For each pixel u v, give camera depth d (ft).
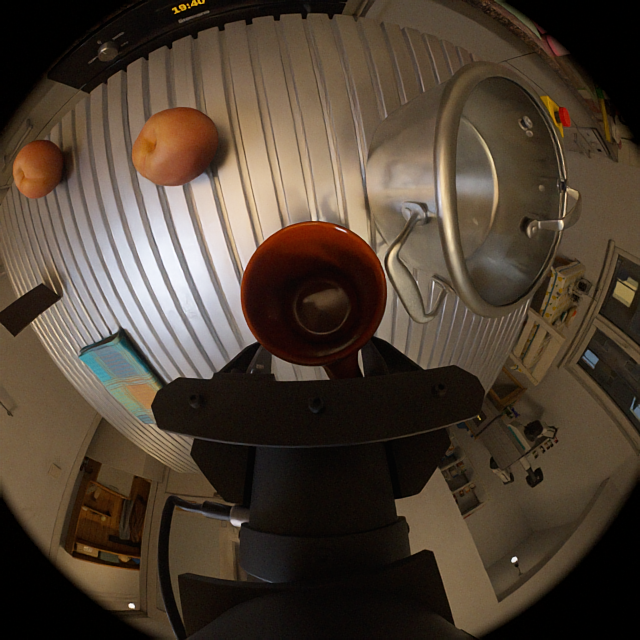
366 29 0.272
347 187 0.657
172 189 0.542
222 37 0.251
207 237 0.663
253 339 0.921
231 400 0.180
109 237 0.554
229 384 0.195
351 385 0.193
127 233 0.578
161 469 3.780
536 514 2.405
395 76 0.432
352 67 0.393
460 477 6.130
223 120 0.456
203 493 3.475
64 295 0.577
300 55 0.349
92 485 2.876
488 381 1.740
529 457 3.969
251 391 0.190
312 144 0.559
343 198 0.693
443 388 0.172
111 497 3.599
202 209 0.608
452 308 1.040
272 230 0.698
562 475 2.136
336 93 0.457
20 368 1.002
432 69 0.387
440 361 1.299
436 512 2.676
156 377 0.919
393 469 0.208
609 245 1.283
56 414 1.572
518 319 1.290
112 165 0.421
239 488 0.184
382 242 0.786
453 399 0.166
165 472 3.863
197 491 3.508
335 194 0.665
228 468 0.204
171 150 0.315
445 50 0.295
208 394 0.184
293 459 0.180
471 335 1.212
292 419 0.166
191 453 0.213
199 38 0.213
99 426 3.232
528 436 2.705
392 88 0.447
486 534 3.282
